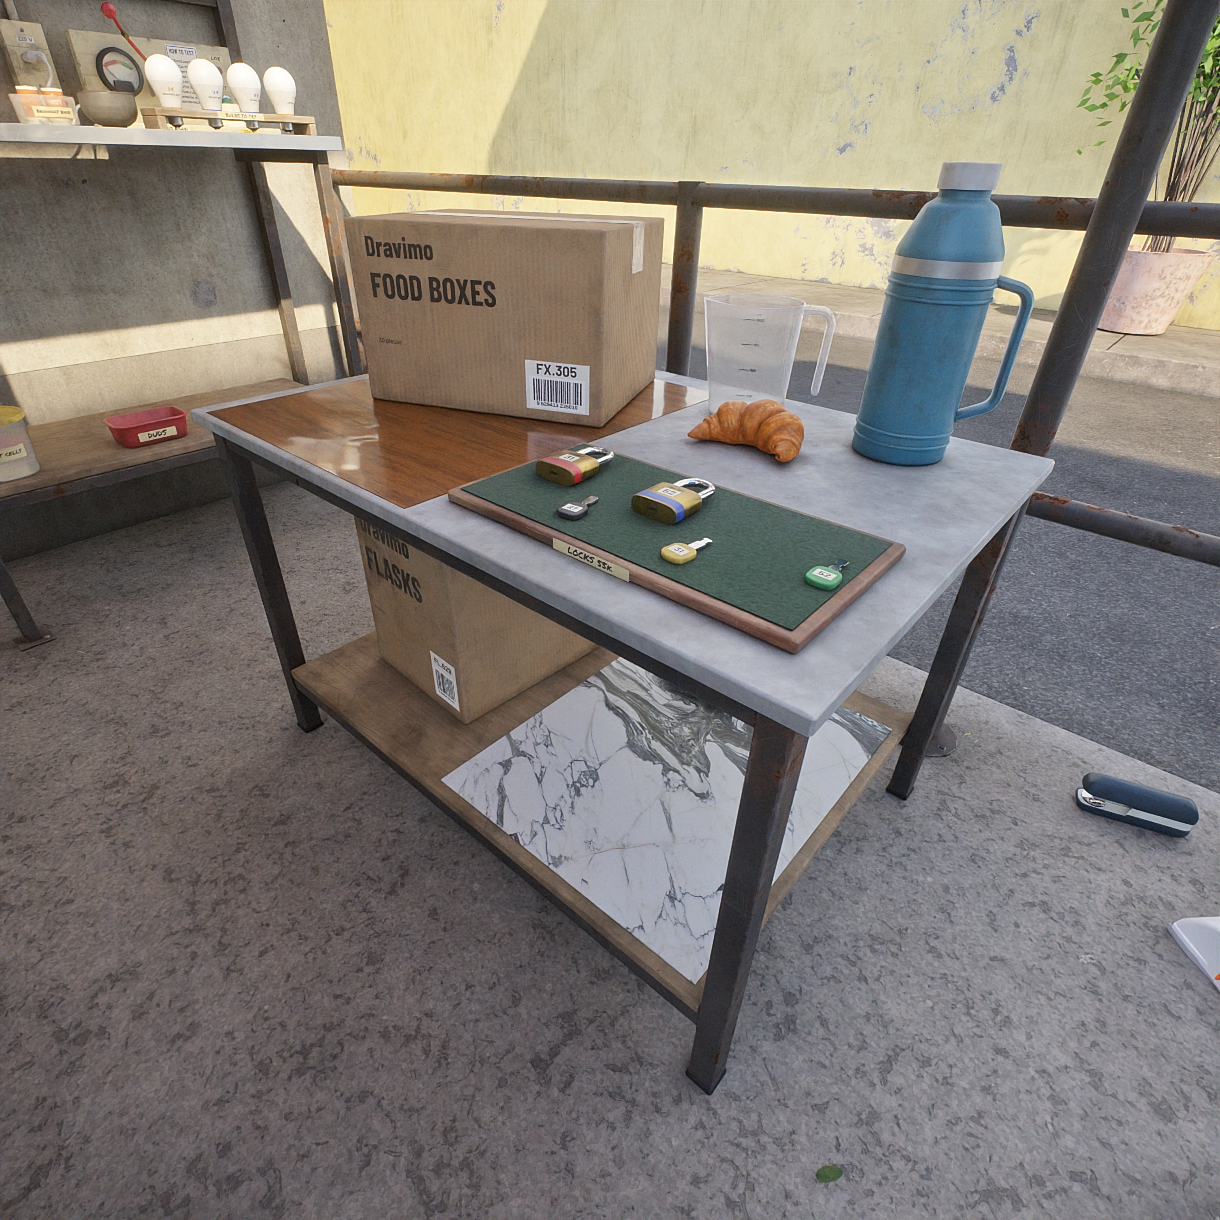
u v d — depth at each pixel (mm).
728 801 906
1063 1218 661
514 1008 817
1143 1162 700
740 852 541
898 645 1462
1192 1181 687
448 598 903
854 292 4801
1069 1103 743
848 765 965
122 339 1687
